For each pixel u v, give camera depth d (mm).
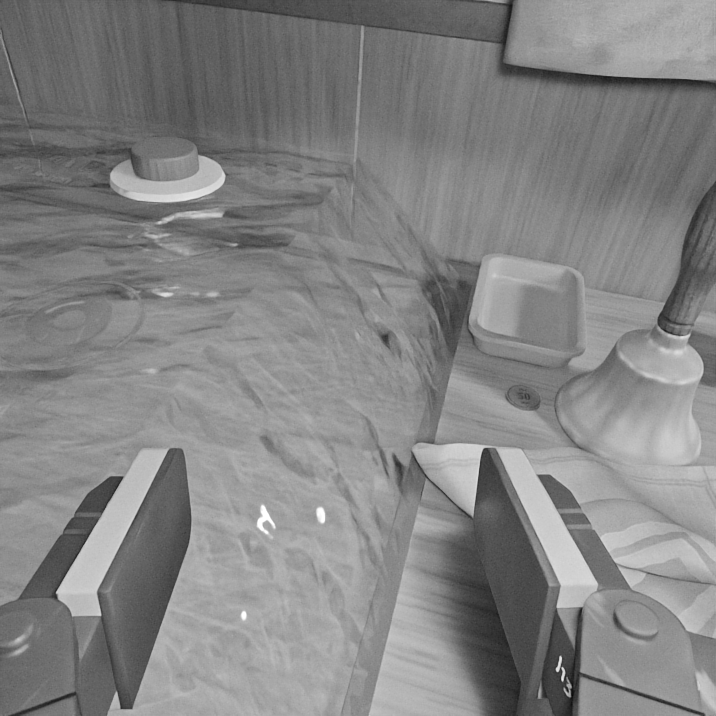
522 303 421
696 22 261
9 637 63
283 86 422
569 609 77
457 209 445
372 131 425
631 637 67
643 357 293
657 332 291
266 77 421
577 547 88
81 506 94
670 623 69
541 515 89
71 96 473
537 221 434
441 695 215
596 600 72
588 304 432
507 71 377
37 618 67
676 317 280
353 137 432
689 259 262
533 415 335
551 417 335
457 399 341
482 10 357
